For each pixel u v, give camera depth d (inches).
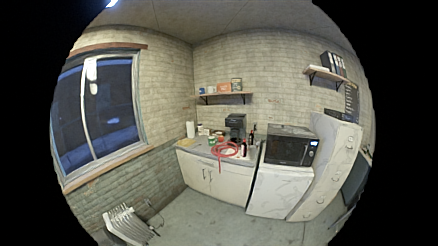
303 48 23.15
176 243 22.70
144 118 35.54
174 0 11.16
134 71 29.89
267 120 45.30
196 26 32.05
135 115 34.79
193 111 62.65
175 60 43.75
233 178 37.90
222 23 30.43
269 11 15.10
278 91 38.60
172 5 13.79
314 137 21.39
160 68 37.54
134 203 28.31
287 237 16.99
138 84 31.33
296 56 27.43
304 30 16.19
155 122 40.59
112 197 19.59
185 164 51.02
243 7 16.95
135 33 19.71
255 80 42.46
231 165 36.54
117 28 10.71
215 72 50.95
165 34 32.77
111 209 16.73
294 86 33.63
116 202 20.46
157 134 42.10
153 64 33.86
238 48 40.36
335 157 13.35
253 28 31.63
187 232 30.07
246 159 32.90
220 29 35.97
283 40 27.21
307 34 16.93
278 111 41.26
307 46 21.12
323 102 26.77
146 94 34.76
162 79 40.04
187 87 55.43
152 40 28.57
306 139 22.30
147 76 33.09
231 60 44.59
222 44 43.24
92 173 14.19
